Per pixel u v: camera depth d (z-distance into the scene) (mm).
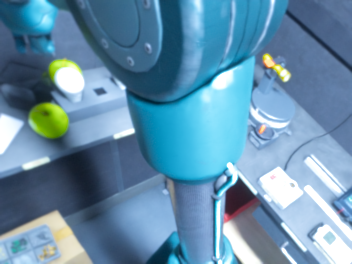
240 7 128
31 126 585
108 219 1479
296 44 1116
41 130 582
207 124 175
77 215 1350
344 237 908
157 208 1603
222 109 172
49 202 1130
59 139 634
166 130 176
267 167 964
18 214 1064
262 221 982
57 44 672
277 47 1190
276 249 1461
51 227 1131
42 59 676
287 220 870
